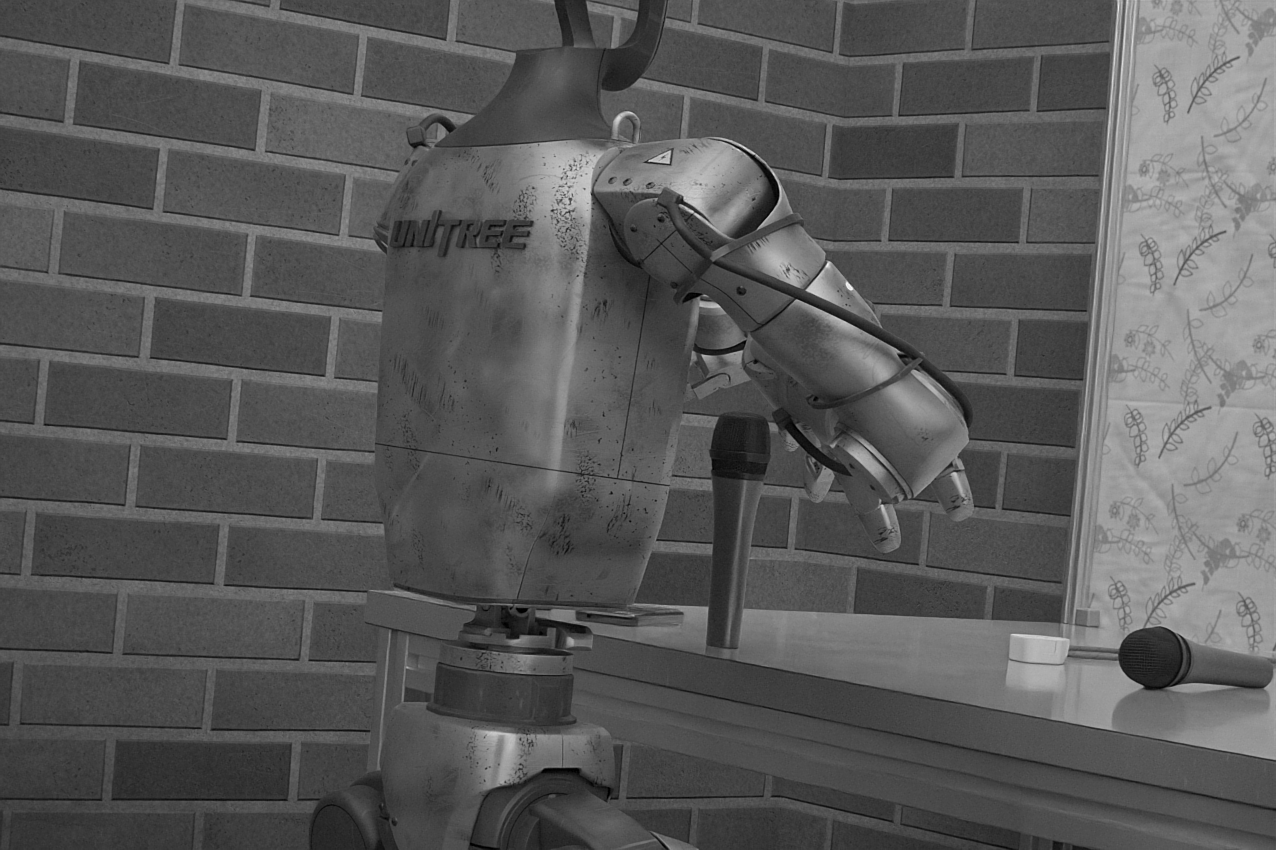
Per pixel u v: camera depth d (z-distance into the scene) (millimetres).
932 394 1707
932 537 3261
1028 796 1820
